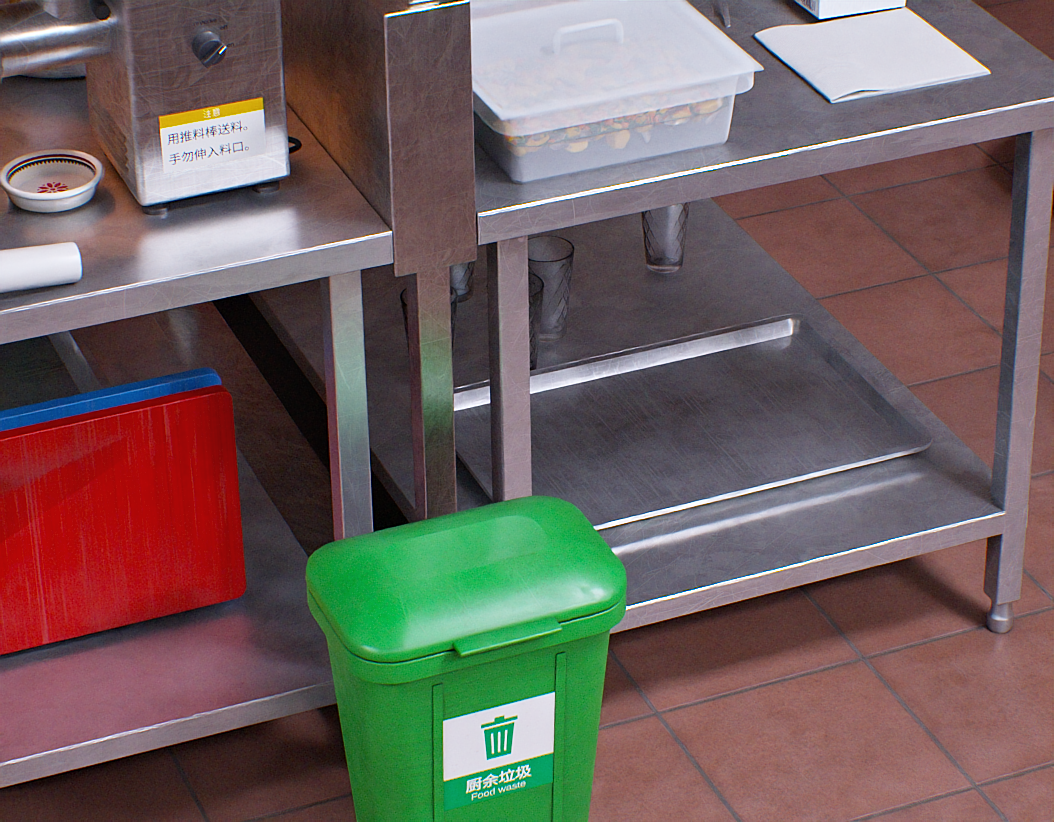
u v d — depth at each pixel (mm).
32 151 3618
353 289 3473
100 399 3697
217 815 3825
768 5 3951
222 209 3483
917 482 4089
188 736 3681
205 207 3488
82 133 3658
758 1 3962
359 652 3330
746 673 4066
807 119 3661
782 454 4148
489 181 3533
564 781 3537
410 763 3429
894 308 4904
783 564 3927
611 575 3417
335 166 3572
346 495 3604
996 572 4081
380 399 4294
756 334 4408
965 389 4685
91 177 3529
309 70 3605
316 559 3454
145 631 3820
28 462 3645
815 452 4151
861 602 4203
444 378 3565
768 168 3590
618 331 4448
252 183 3491
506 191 3511
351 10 3404
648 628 4158
